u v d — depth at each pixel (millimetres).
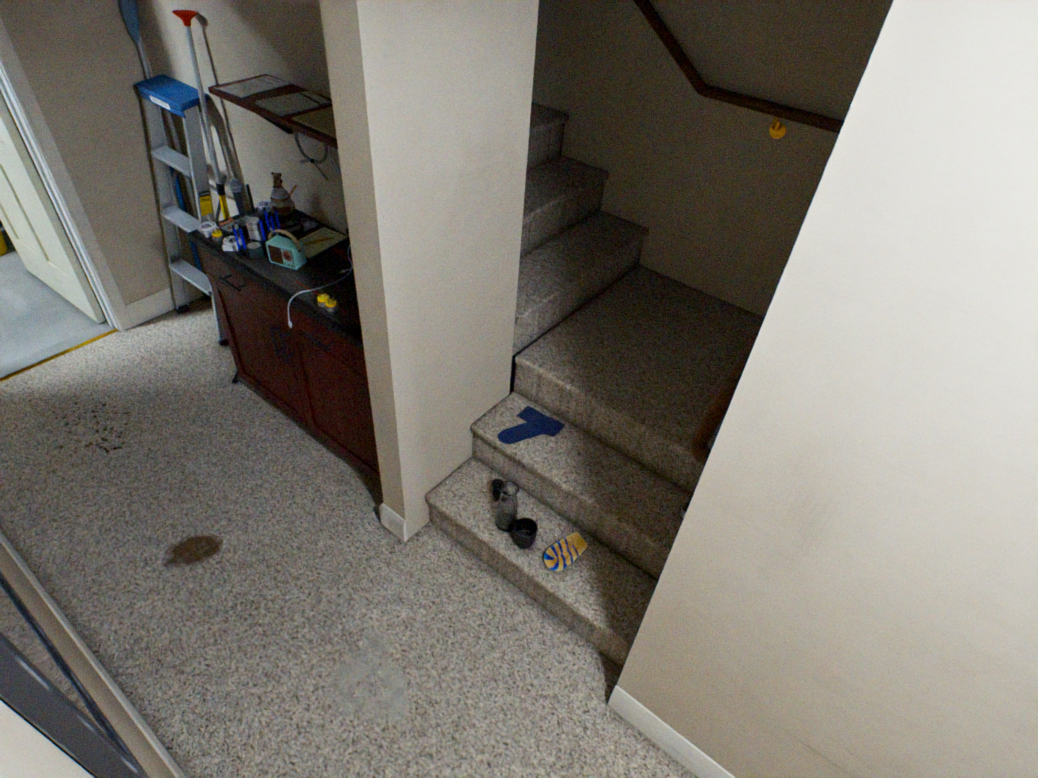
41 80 2554
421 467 2269
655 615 1626
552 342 2501
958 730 1180
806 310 958
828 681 1338
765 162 2400
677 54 2320
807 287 939
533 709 2004
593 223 2868
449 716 1974
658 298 2782
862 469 1033
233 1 2226
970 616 1042
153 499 2518
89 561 2300
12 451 2659
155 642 2094
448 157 1628
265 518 2482
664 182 2707
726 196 2564
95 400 2909
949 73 711
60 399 2901
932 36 705
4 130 2655
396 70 1371
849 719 1356
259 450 2741
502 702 2015
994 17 665
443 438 2298
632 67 2543
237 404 2943
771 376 1054
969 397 871
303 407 2627
